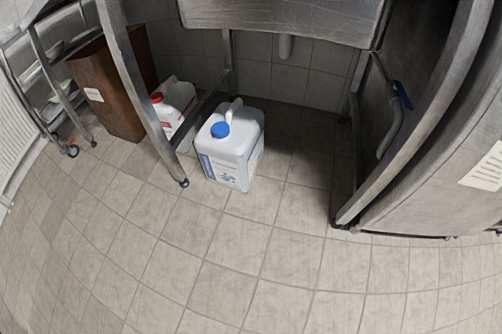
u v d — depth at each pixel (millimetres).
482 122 161
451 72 179
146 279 525
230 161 629
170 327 415
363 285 521
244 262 606
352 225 667
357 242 639
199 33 958
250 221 711
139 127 924
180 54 1095
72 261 486
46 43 712
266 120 1070
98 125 1062
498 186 214
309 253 625
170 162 648
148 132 540
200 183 815
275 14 324
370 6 253
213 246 641
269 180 830
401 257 567
